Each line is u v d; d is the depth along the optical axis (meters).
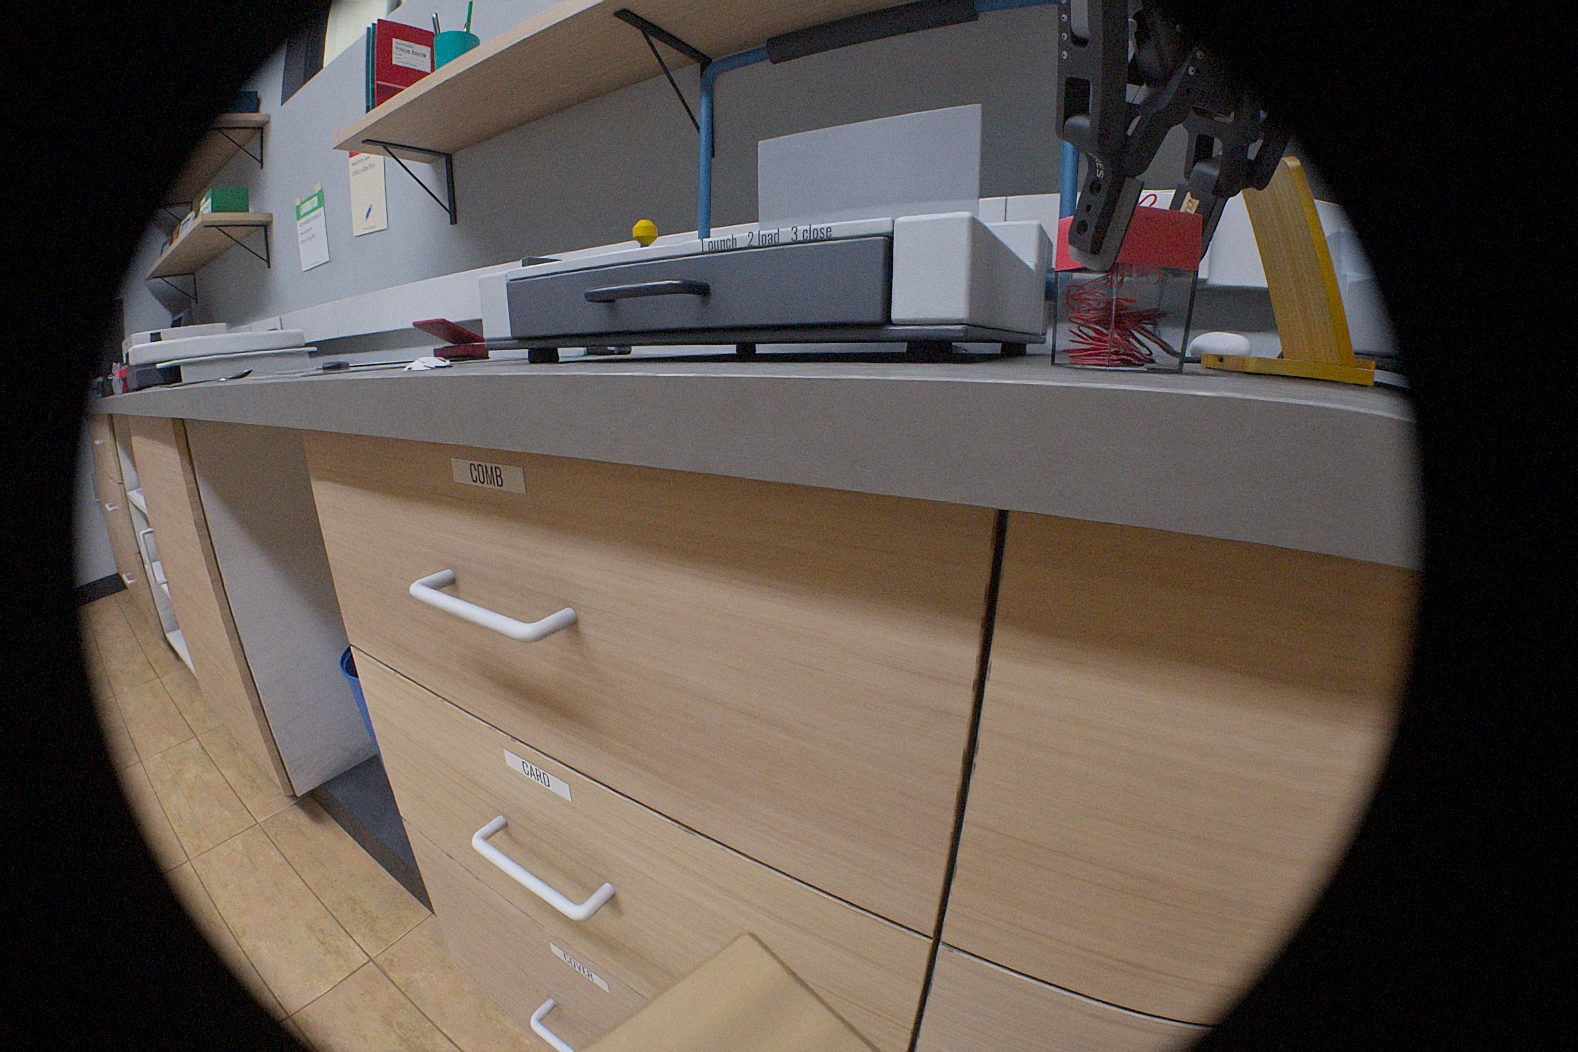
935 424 0.185
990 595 0.221
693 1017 0.078
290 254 1.658
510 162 1.067
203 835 1.037
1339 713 0.161
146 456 1.032
